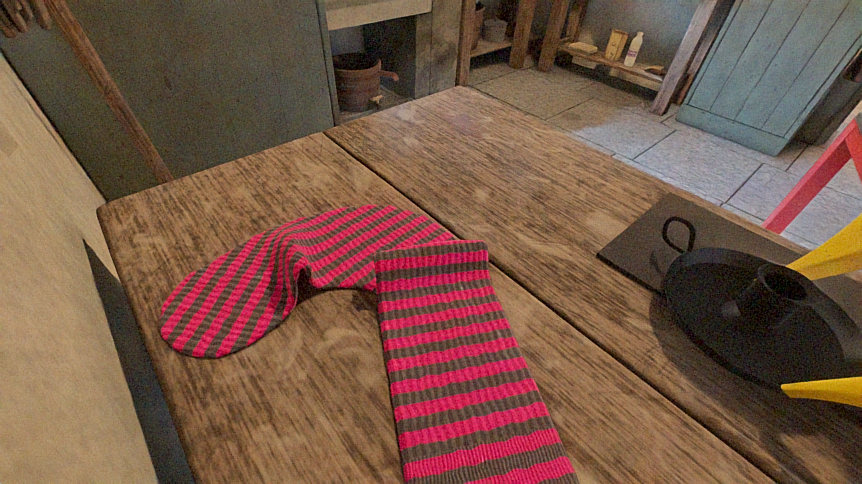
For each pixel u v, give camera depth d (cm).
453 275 30.3
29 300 19.7
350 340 27.0
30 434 14.1
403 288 29.1
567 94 261.2
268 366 25.4
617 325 28.6
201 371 25.0
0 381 14.1
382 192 39.5
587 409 24.0
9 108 38.1
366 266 31.5
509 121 52.0
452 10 222.1
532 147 47.2
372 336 27.3
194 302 28.4
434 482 20.5
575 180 42.3
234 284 29.7
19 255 21.6
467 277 30.6
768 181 191.6
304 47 74.8
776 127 202.4
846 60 173.7
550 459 21.5
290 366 25.4
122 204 36.8
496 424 22.8
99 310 29.9
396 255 29.1
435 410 23.3
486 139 48.2
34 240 25.0
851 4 165.6
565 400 24.4
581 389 24.9
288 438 22.2
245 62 69.3
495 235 35.4
